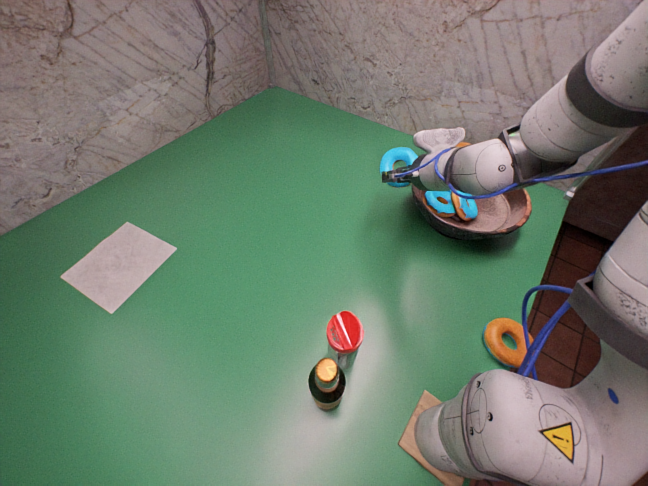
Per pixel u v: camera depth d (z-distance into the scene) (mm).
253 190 930
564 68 705
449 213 736
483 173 337
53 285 732
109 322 665
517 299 668
